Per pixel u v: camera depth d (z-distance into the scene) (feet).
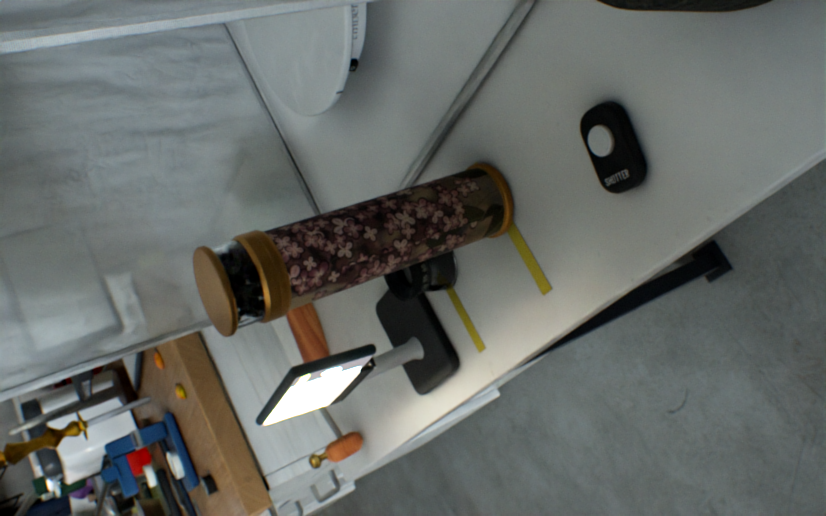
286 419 3.481
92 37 0.998
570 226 1.621
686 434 5.048
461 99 1.762
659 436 5.264
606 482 5.894
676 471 5.227
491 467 7.268
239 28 2.722
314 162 2.538
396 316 2.336
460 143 1.856
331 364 1.902
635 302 4.038
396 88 1.999
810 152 1.142
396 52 1.950
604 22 1.388
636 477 5.588
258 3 1.119
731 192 1.274
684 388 4.943
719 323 4.560
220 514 3.629
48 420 4.508
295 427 3.480
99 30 0.998
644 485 5.541
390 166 2.140
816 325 4.041
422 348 2.257
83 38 0.992
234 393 3.443
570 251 1.644
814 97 1.113
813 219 3.881
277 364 3.578
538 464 6.594
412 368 2.349
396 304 2.313
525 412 6.525
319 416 3.254
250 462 3.272
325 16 1.930
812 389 4.172
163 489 4.571
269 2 1.127
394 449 2.735
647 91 1.354
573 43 1.464
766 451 4.551
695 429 4.969
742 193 1.257
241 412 3.418
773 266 4.149
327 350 2.935
